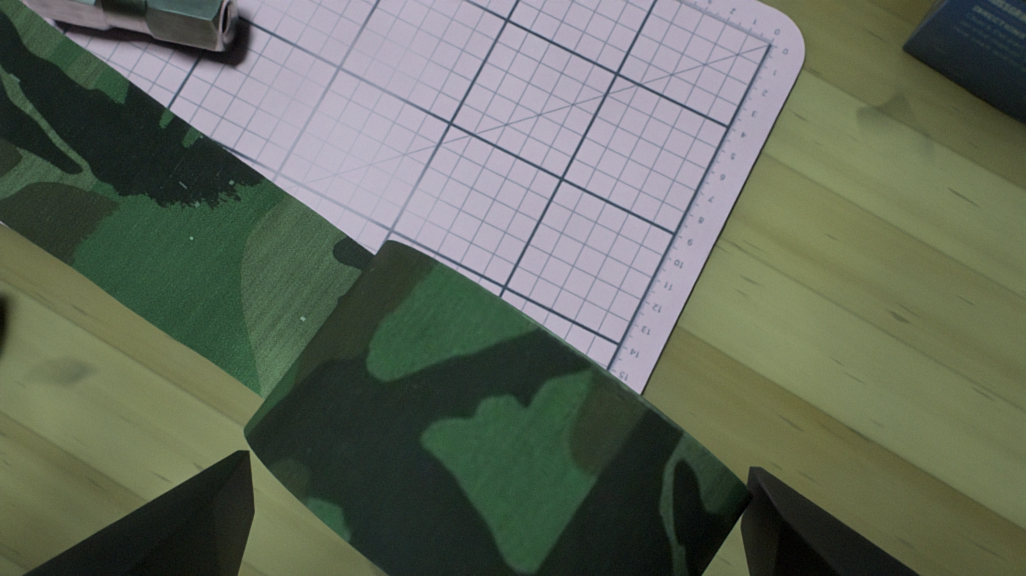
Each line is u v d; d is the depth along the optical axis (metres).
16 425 0.343
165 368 0.349
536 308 0.354
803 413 0.353
